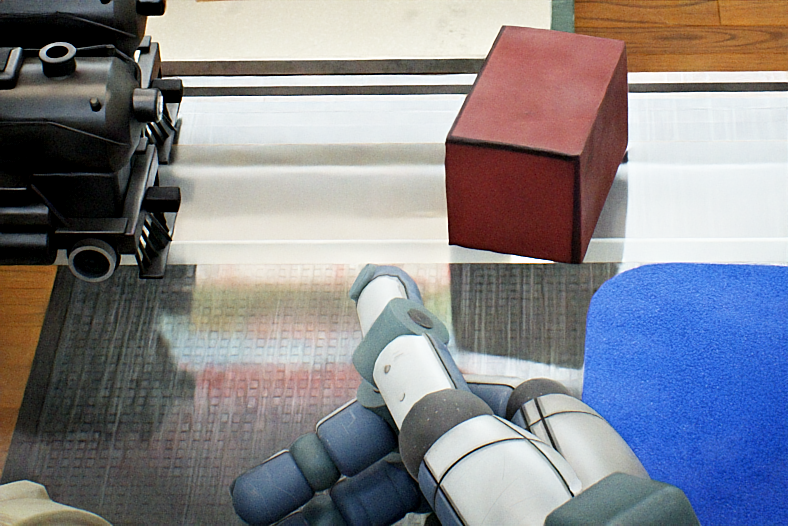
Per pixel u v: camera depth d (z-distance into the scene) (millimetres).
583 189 849
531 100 865
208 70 2408
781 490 761
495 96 868
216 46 2418
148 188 867
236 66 2404
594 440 514
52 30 886
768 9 2718
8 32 887
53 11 885
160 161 918
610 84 876
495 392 543
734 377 806
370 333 549
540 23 2432
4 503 566
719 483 764
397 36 2421
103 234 841
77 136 828
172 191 865
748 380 804
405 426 520
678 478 767
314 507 571
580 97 866
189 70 2409
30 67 837
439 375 529
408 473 572
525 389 540
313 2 2480
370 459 562
